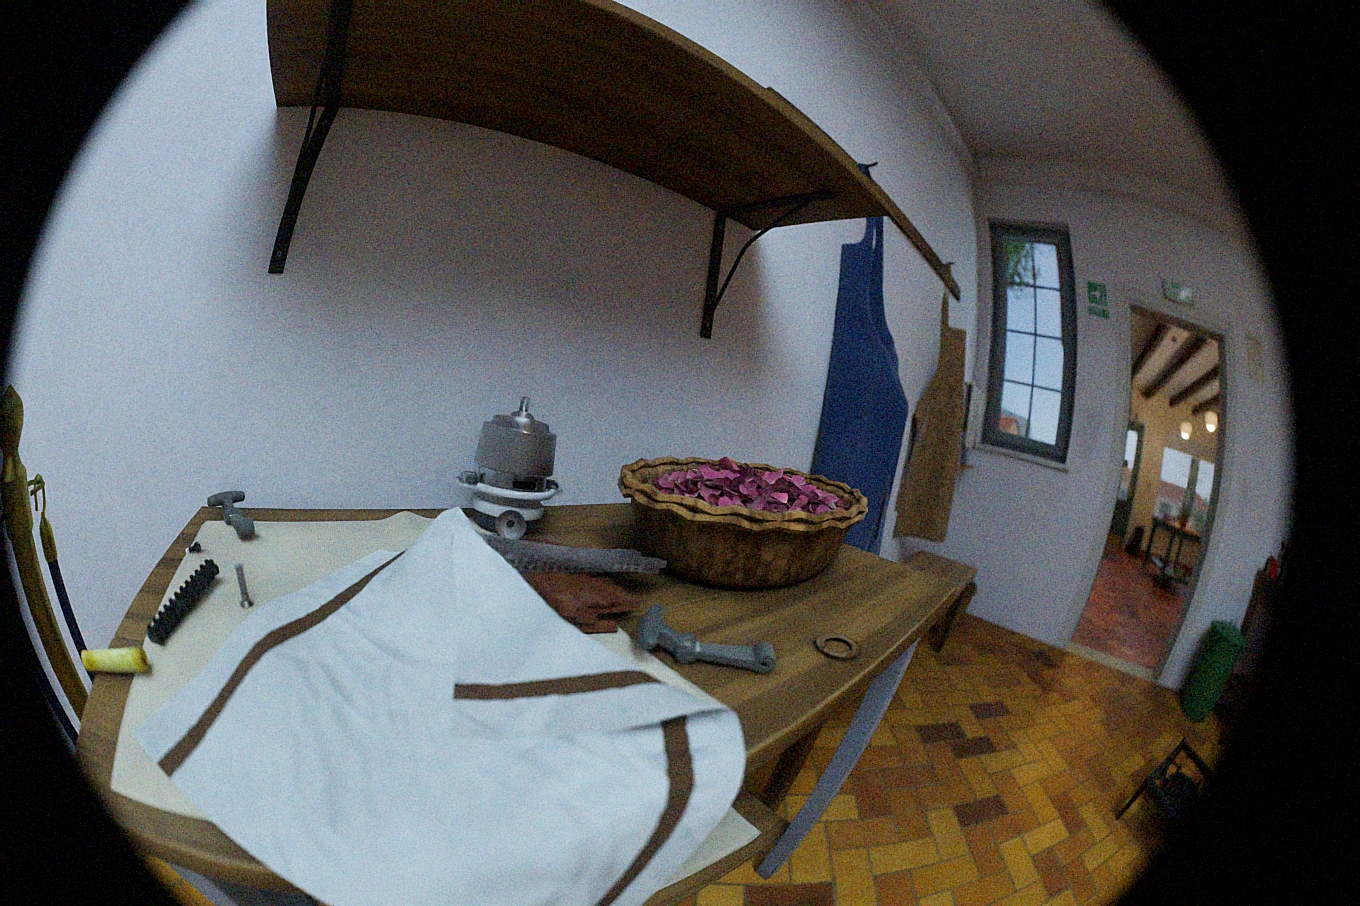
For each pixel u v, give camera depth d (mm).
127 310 211
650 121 460
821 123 898
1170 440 3026
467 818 137
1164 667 784
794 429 1031
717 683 289
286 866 62
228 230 303
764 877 622
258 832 66
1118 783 413
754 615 403
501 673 252
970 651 1661
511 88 379
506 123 470
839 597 459
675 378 787
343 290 440
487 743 193
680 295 755
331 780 123
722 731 232
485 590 301
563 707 227
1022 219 1704
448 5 201
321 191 375
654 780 186
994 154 1642
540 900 121
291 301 398
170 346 286
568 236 609
